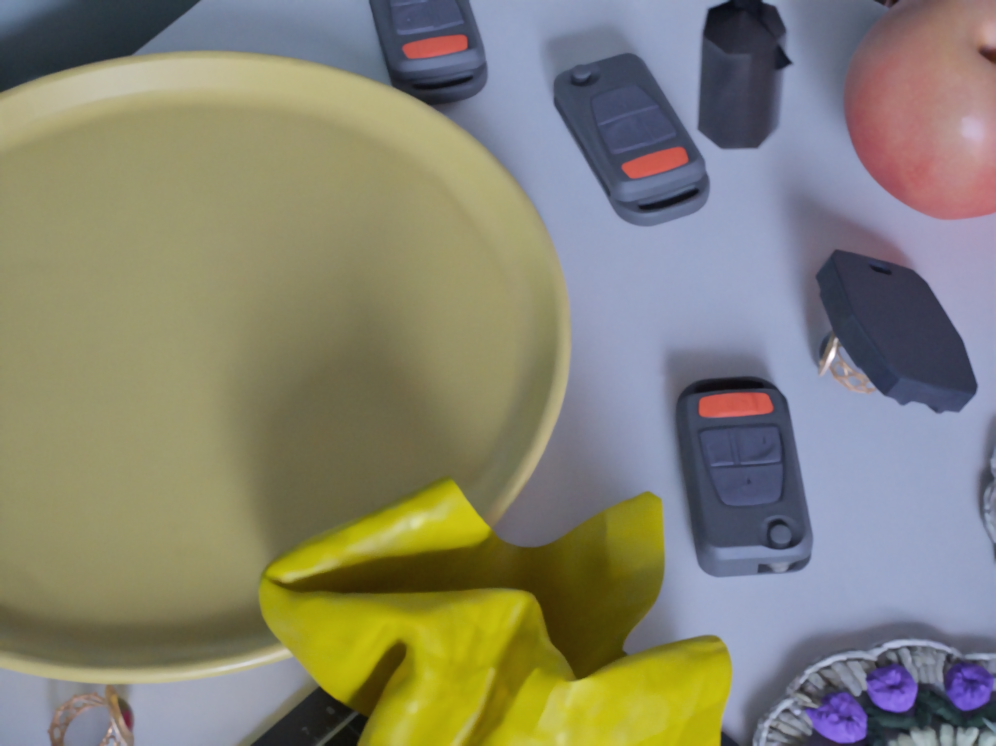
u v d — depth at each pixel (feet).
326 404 2.481
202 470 2.429
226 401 2.486
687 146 2.696
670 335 2.579
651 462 2.469
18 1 2.910
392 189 2.678
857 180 2.723
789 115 2.792
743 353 2.561
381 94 2.724
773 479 2.391
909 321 2.493
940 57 2.506
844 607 2.350
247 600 2.326
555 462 2.471
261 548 2.365
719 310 2.600
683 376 2.542
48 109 2.746
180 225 2.648
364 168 2.700
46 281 2.597
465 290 2.580
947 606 2.349
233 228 2.644
